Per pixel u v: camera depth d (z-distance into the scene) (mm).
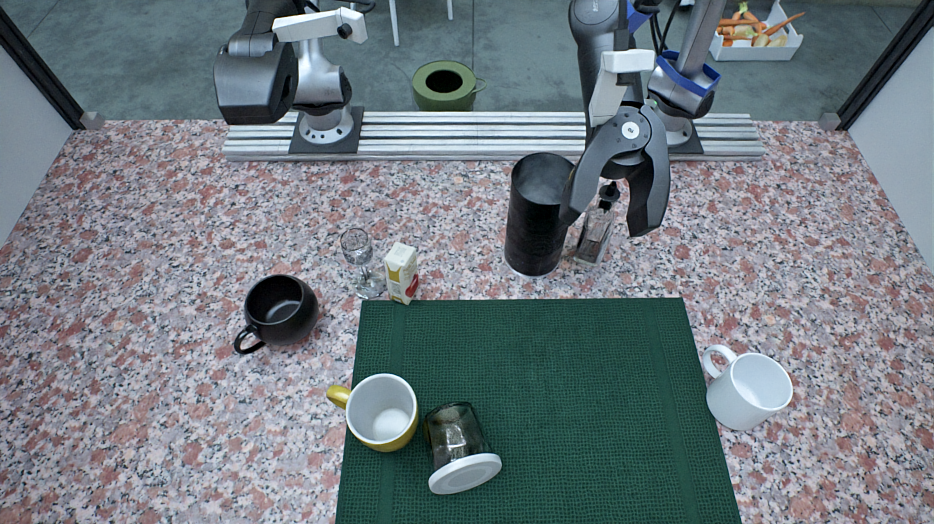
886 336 806
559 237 771
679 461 691
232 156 979
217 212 918
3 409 711
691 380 756
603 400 737
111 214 911
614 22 524
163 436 698
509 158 998
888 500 669
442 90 2134
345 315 808
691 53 831
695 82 878
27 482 659
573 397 739
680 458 694
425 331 792
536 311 816
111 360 757
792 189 978
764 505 665
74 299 813
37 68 905
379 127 1006
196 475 671
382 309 812
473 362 766
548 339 789
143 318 797
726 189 974
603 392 744
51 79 943
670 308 824
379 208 930
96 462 676
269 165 984
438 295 832
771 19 2739
